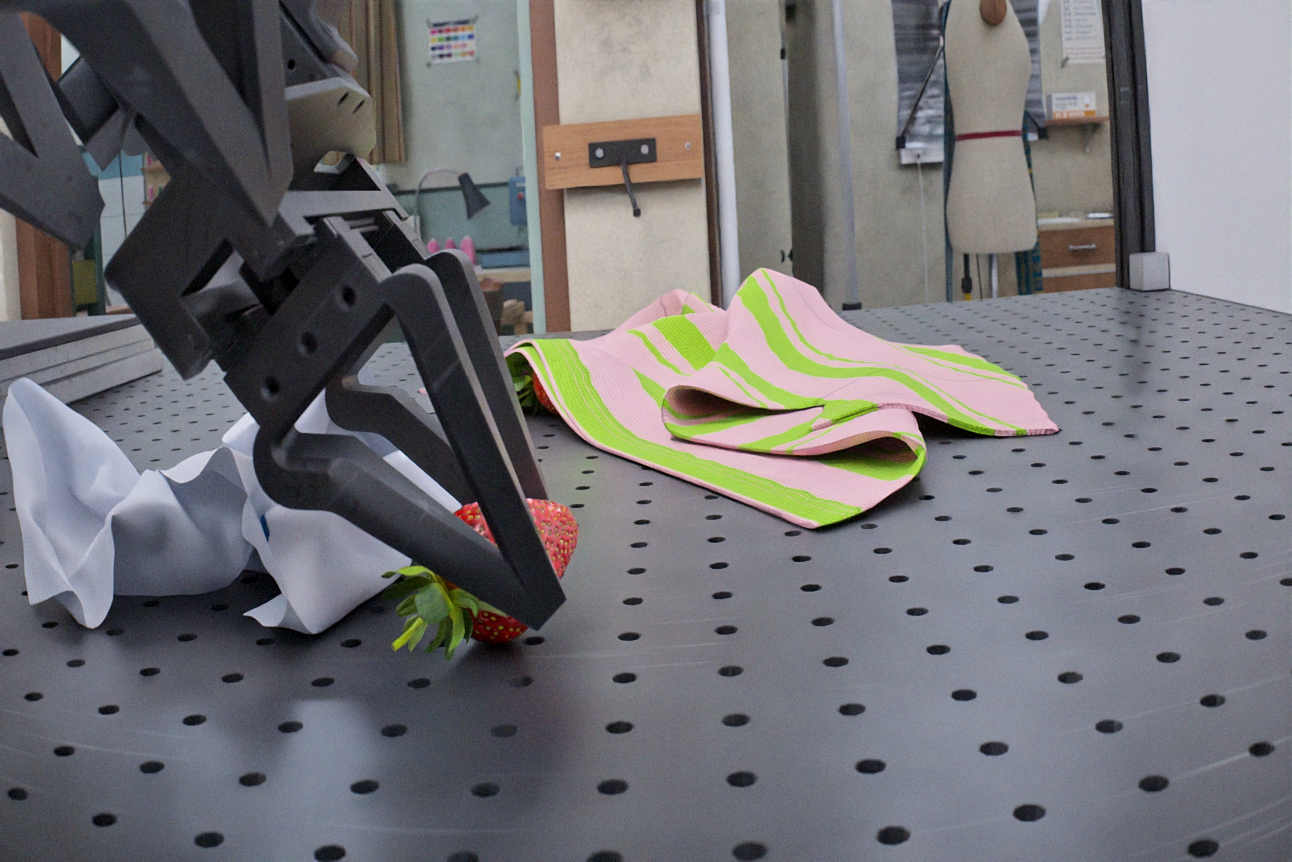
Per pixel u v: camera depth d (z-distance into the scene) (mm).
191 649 273
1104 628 247
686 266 1456
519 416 304
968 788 187
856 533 346
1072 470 387
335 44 258
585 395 537
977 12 2852
